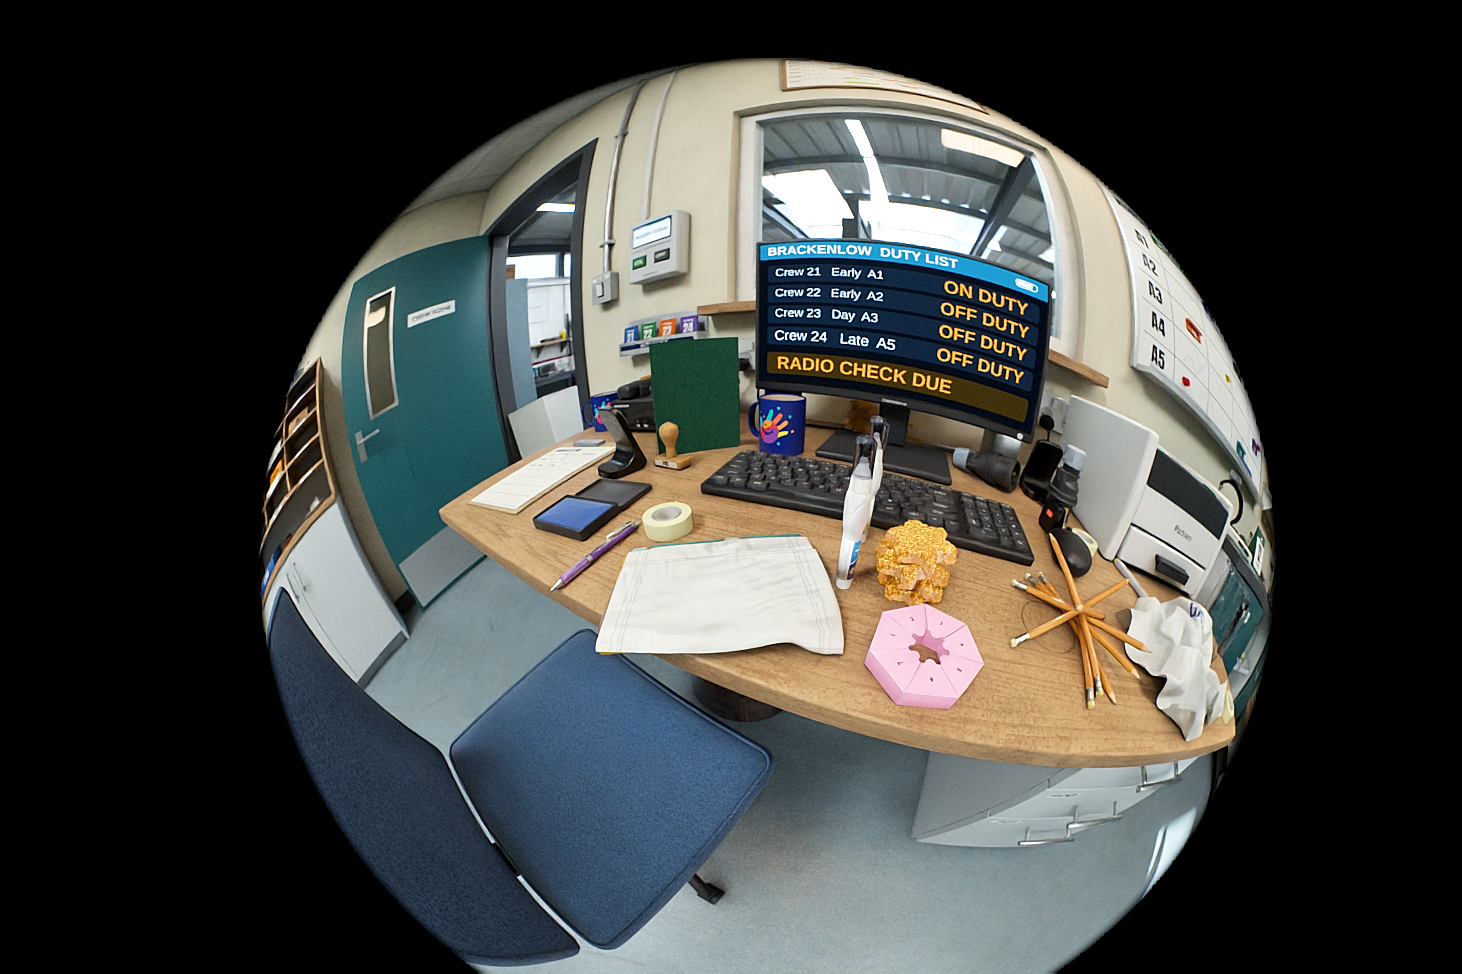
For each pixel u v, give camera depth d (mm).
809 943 353
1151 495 232
